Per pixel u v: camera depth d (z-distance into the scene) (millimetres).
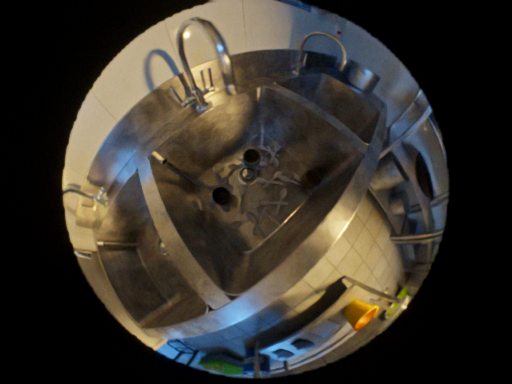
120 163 269
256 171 591
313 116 350
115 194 254
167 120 333
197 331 129
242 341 541
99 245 189
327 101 677
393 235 828
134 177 292
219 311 161
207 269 208
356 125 621
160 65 158
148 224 501
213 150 523
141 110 223
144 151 304
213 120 395
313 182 547
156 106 258
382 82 362
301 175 580
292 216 496
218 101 362
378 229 888
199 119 350
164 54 131
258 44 274
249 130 592
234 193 558
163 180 317
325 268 824
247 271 284
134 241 457
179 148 378
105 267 154
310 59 453
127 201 312
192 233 272
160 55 125
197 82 295
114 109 139
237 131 537
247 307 167
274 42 286
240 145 641
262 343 526
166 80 221
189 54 189
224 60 107
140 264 399
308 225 266
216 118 397
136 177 299
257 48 294
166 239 214
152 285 363
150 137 325
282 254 236
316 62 498
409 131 268
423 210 319
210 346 457
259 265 272
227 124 460
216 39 72
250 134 625
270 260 253
